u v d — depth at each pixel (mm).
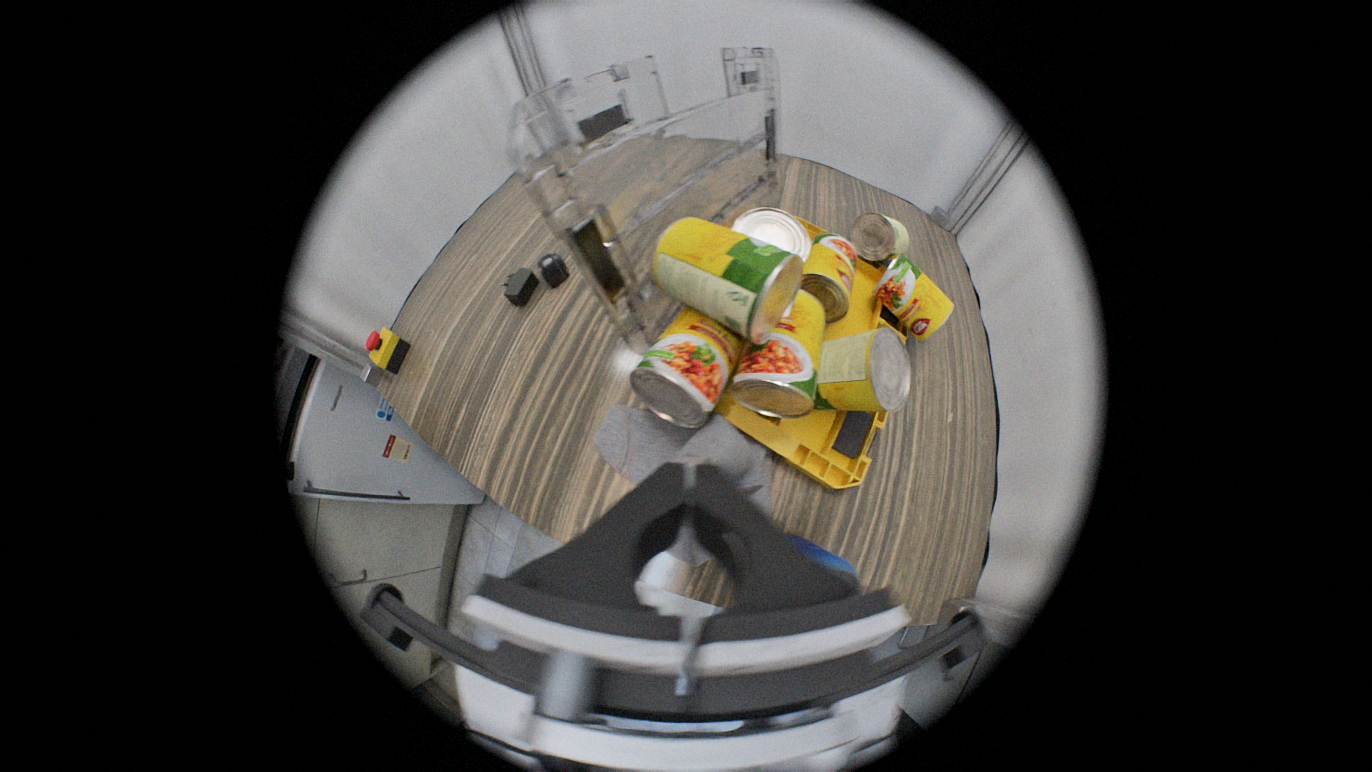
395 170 240
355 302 275
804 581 52
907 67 193
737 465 209
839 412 290
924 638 323
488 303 373
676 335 228
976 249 363
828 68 277
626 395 313
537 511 268
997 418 351
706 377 216
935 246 412
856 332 333
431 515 649
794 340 218
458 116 294
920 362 318
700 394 211
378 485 404
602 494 276
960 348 325
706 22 249
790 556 61
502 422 304
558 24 247
